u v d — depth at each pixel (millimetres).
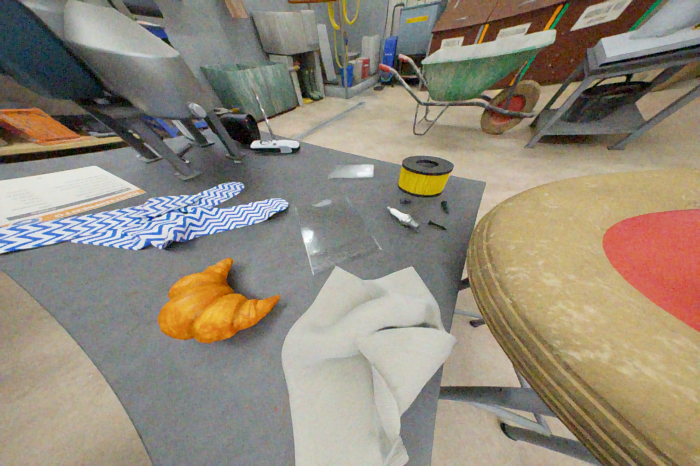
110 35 298
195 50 2308
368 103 3075
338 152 540
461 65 1584
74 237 335
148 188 437
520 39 1732
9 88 1752
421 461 156
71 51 340
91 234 339
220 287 218
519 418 451
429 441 161
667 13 1388
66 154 1903
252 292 253
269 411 176
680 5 1365
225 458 164
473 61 1545
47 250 323
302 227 334
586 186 230
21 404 730
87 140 1627
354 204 372
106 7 306
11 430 695
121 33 302
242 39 2611
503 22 2558
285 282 260
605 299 145
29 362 803
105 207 392
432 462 554
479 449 568
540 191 234
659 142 1544
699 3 1347
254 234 328
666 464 118
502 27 2578
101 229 345
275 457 161
